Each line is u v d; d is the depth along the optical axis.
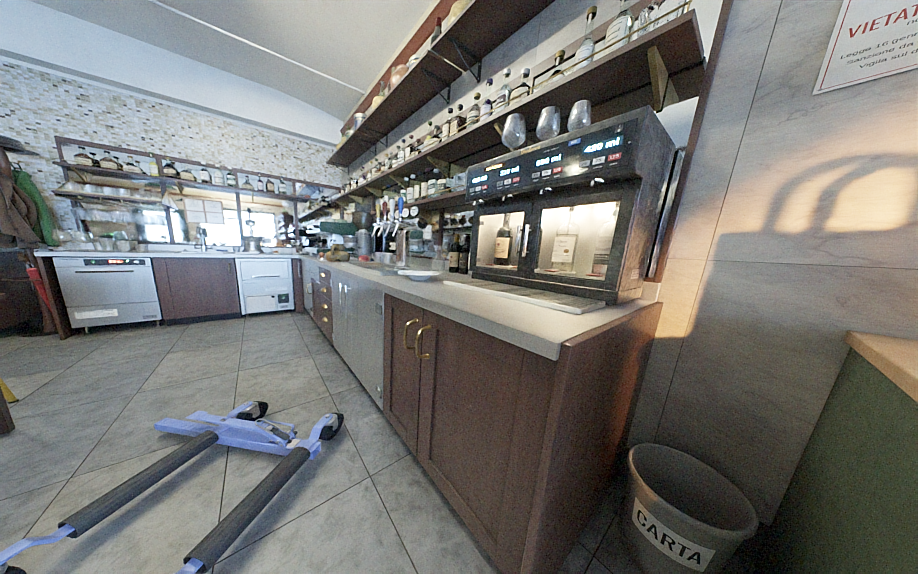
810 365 0.578
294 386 1.386
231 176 2.598
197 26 1.916
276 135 2.860
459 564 0.634
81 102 2.043
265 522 0.710
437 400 0.734
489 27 1.094
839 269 0.540
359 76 2.308
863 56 0.498
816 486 0.490
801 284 0.579
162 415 1.118
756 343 0.639
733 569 0.647
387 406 1.033
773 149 0.595
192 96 2.320
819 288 0.561
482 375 0.571
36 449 0.917
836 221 0.538
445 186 1.396
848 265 0.531
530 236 0.818
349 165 3.080
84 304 1.904
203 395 1.273
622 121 0.552
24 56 1.801
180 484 0.809
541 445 0.450
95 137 2.118
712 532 0.509
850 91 0.514
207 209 2.617
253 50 2.135
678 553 0.560
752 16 0.604
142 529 0.681
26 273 2.033
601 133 0.583
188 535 0.672
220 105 2.443
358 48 2.001
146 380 1.386
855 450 0.411
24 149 1.741
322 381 1.447
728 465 0.696
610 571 0.633
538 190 0.748
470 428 0.621
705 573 0.550
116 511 0.722
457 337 0.621
